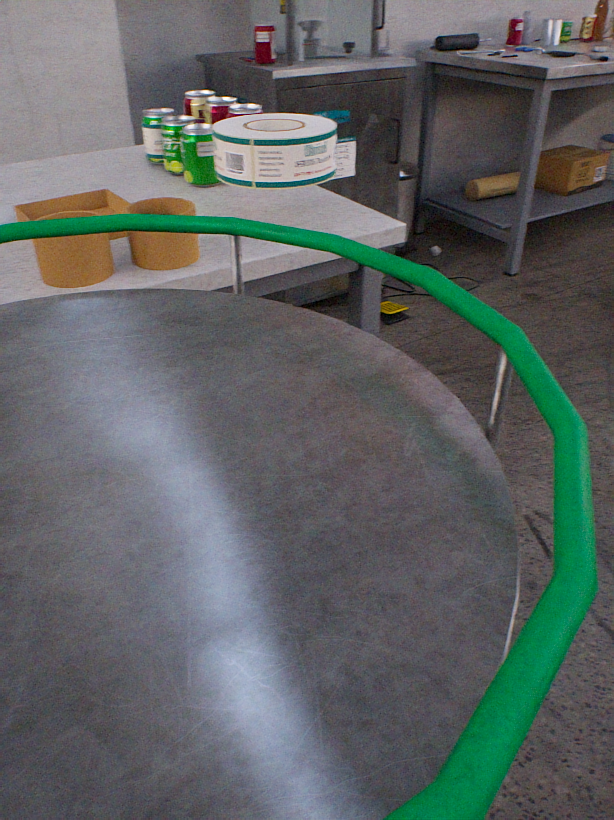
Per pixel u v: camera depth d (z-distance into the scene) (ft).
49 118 6.366
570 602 0.723
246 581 1.013
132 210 2.619
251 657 0.901
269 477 1.219
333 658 0.899
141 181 3.659
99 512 1.142
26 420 1.375
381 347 1.628
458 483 1.202
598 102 11.639
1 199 3.403
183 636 0.930
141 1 6.909
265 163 2.717
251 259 2.673
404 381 1.495
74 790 0.753
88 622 0.950
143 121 3.823
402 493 1.180
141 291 1.916
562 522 0.834
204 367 1.552
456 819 0.541
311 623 0.948
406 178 8.776
